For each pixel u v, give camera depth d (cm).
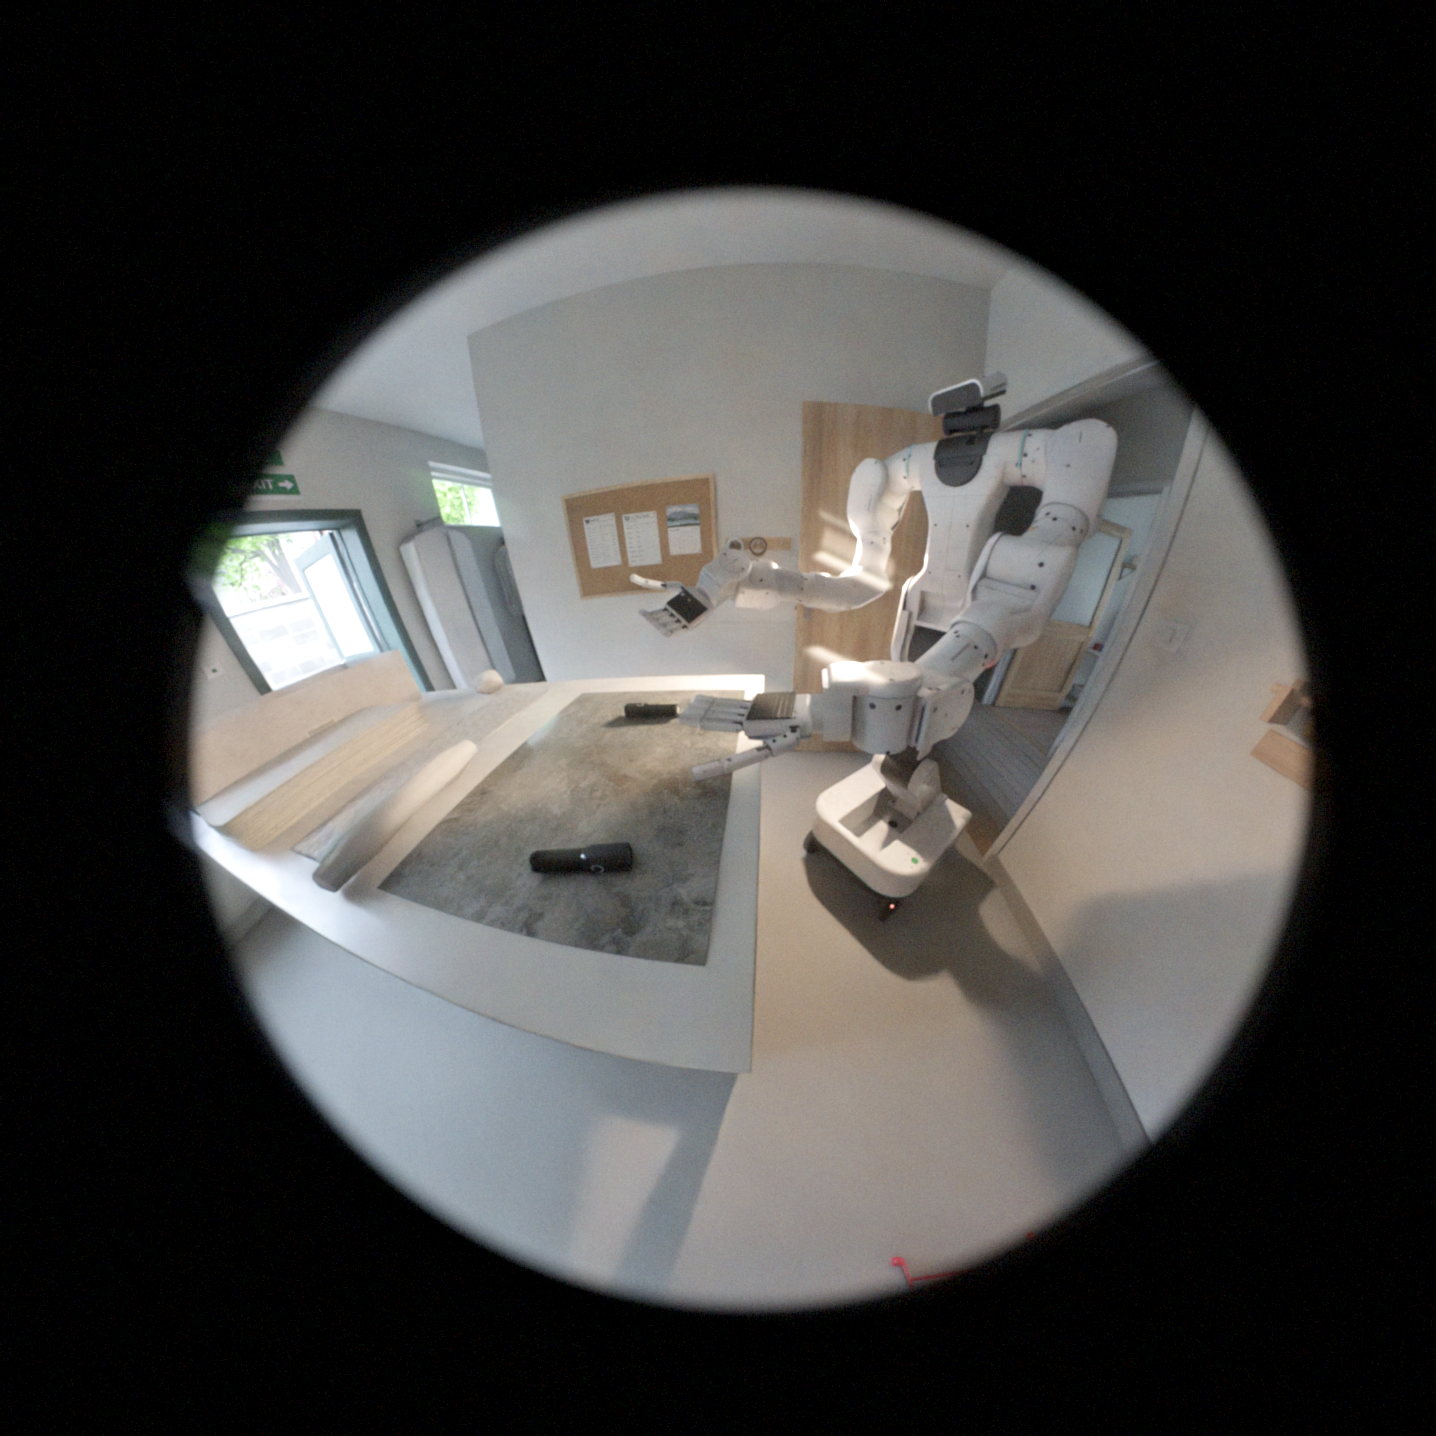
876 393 101.8
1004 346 71.1
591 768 52.3
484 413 102.7
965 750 210.7
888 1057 69.5
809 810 164.0
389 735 58.2
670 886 32.9
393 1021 63.4
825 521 129.4
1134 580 117.0
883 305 76.4
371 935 22.9
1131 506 159.3
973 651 33.2
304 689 51.7
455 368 94.3
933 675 33.3
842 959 97.6
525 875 32.9
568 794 46.2
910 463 50.1
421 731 67.8
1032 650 241.6
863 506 61.0
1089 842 74.0
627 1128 54.8
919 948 97.9
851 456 110.7
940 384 94.7
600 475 129.0
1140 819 57.7
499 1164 41.3
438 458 159.9
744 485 133.1
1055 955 78.4
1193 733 44.3
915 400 101.3
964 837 141.5
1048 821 92.4
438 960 22.7
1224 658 36.0
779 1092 64.1
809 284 73.7
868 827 124.6
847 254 61.5
